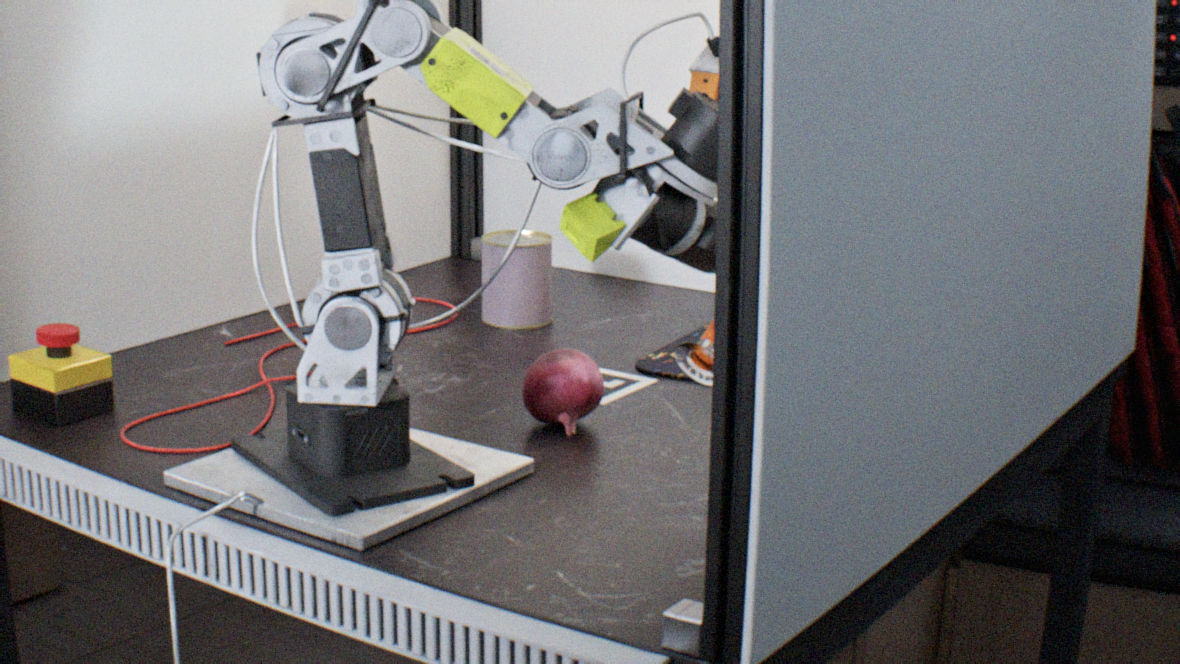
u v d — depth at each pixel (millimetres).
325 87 1294
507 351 1728
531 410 1478
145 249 1749
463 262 2109
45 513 1382
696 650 1027
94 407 1514
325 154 1307
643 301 1911
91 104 1686
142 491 1339
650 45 1972
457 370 1665
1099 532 2126
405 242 2071
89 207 1689
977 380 1265
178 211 1783
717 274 1000
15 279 1618
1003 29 1255
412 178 2075
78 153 1675
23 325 1627
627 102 1271
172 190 1775
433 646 1123
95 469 1381
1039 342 1377
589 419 1511
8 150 1608
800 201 1005
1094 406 1584
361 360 1310
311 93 1295
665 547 1213
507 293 1806
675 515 1275
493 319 1818
